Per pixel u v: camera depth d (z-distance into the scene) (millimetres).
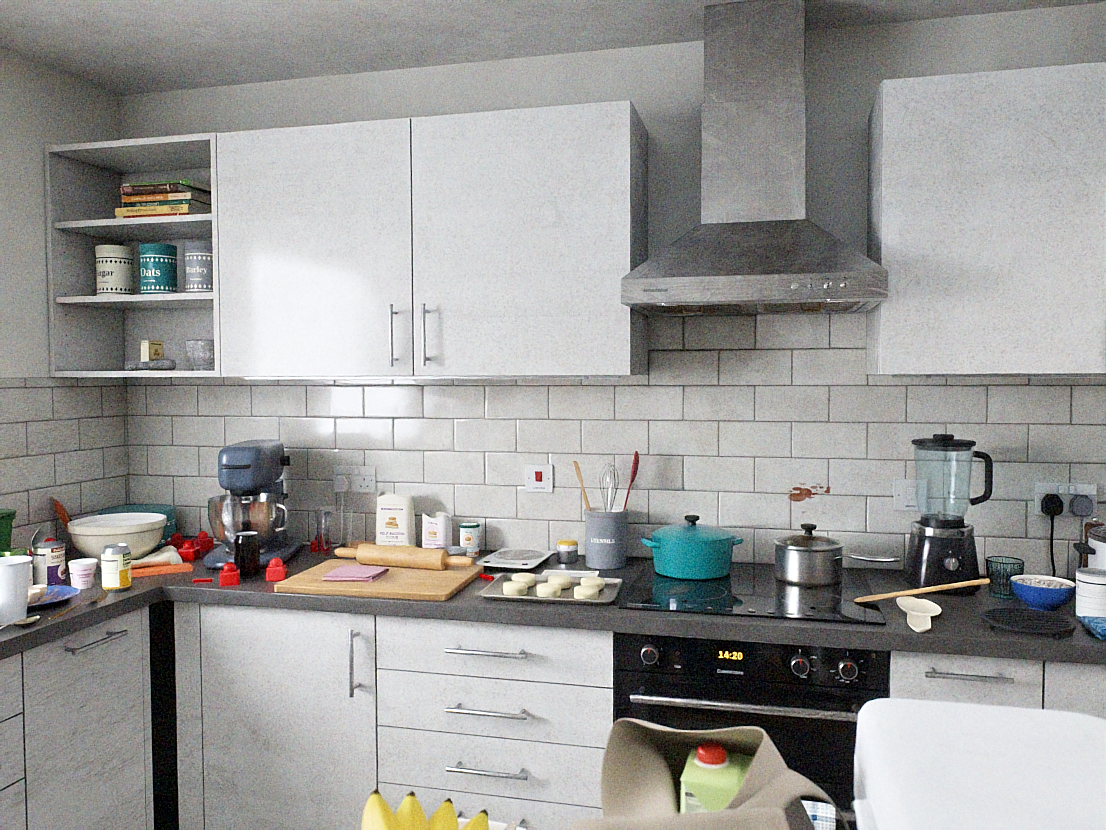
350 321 2427
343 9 2264
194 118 2892
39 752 1939
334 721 2207
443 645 2127
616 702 2028
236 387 2887
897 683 1876
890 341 2088
